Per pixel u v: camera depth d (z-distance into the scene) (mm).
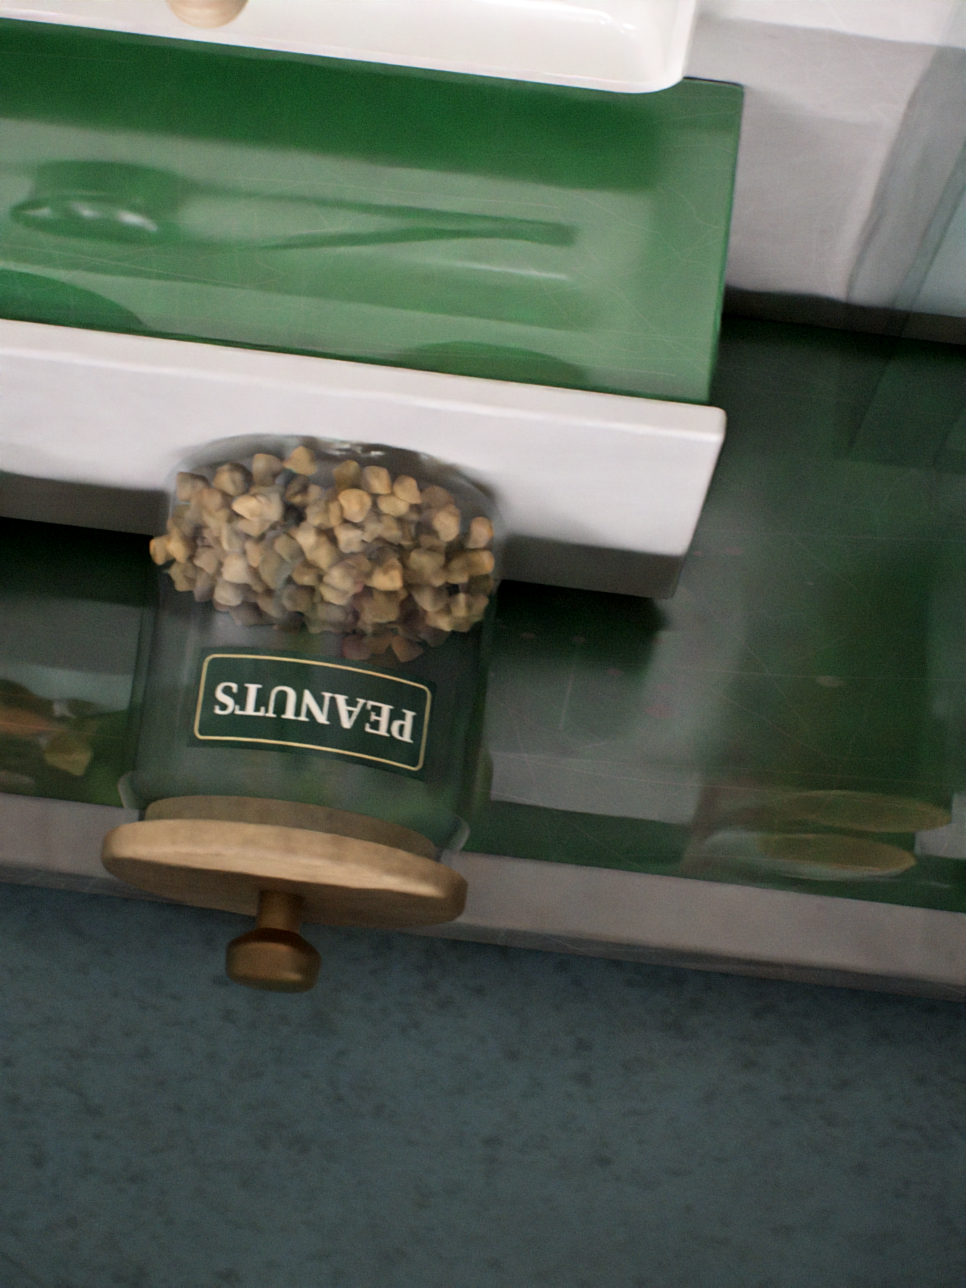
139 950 789
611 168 672
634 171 672
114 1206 774
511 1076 784
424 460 692
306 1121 780
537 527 731
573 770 783
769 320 814
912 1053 787
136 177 669
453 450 682
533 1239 774
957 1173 780
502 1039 786
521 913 764
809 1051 787
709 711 787
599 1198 777
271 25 646
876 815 782
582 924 763
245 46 677
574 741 785
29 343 656
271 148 672
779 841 780
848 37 651
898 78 667
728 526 799
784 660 791
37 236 665
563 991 789
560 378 660
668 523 715
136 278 664
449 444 679
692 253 668
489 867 766
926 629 794
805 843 780
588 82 646
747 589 795
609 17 643
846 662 791
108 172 669
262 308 663
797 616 794
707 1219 776
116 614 790
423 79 676
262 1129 779
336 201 669
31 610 790
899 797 783
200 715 668
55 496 755
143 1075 782
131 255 665
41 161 670
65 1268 770
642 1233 775
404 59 647
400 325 662
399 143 672
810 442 805
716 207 671
